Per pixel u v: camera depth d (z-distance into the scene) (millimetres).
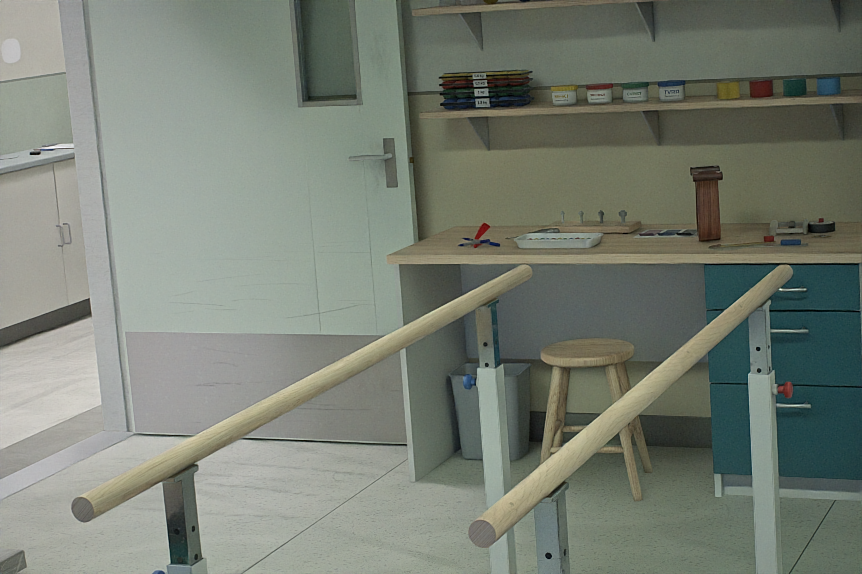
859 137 5700
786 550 5004
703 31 5829
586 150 6059
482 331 4333
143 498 5970
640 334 6068
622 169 6023
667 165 5960
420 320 3963
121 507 5885
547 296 6172
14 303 8706
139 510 5837
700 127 5893
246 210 6442
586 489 5708
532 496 2654
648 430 6161
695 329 5990
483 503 5641
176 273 6606
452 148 6246
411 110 6278
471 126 6203
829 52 5686
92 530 5659
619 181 6035
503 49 6105
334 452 6366
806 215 5813
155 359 6712
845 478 5343
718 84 5688
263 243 6441
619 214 5904
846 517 5248
